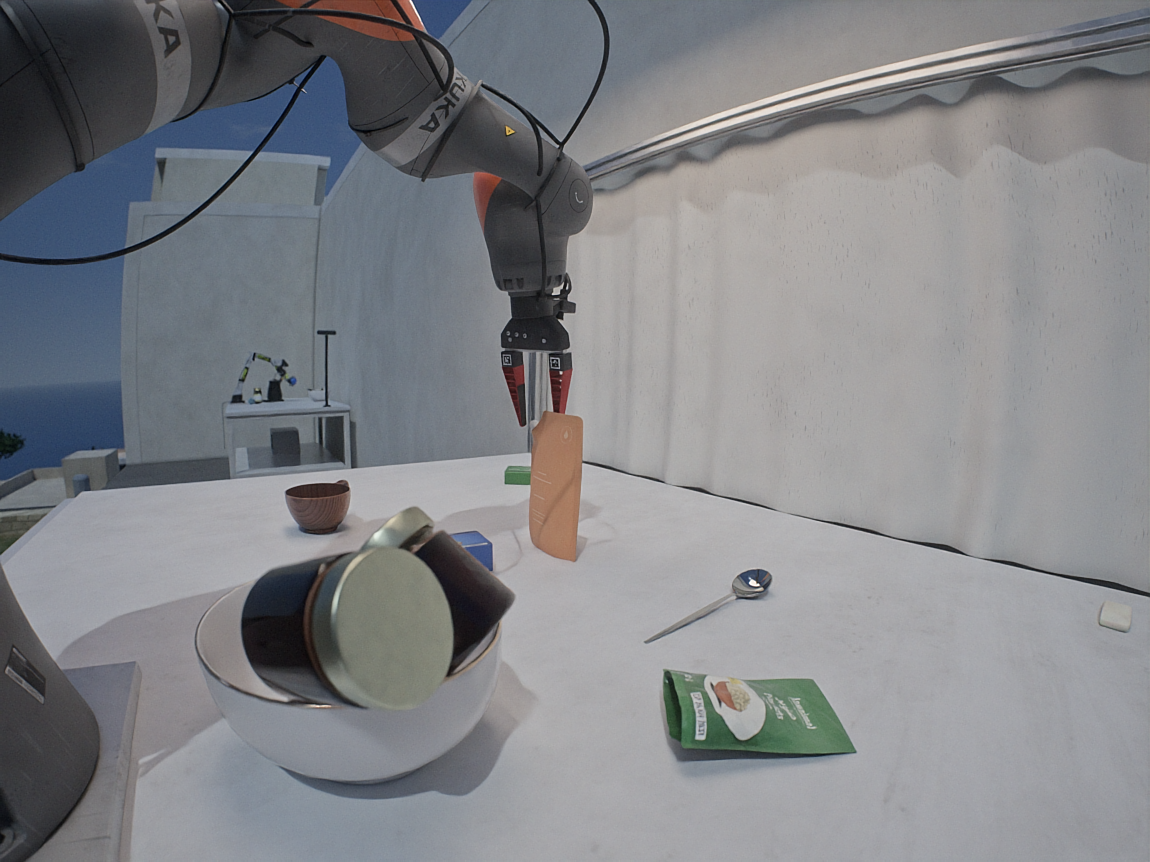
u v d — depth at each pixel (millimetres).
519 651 472
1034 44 444
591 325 1432
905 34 666
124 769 221
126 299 4329
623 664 452
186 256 4683
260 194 6848
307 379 5780
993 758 256
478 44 2047
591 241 1400
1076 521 532
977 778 243
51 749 175
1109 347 480
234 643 313
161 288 4566
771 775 292
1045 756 241
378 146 493
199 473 4408
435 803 269
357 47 379
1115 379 479
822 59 820
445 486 1142
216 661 275
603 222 1359
